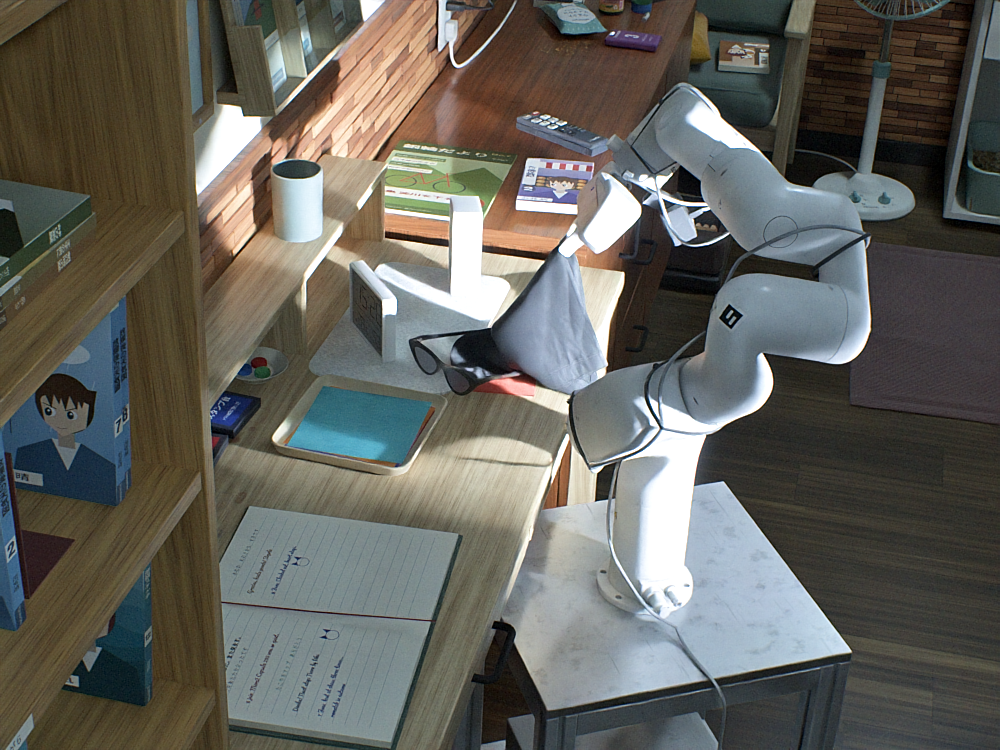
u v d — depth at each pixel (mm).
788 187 1808
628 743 2372
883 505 3335
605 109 3103
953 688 2871
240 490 2030
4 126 1268
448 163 2853
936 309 4047
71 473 1335
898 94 4723
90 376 1294
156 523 1324
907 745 2746
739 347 1746
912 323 3982
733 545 2267
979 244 4374
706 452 3479
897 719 2799
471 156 2881
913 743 2751
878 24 4638
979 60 4210
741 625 2122
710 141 2020
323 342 2337
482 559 1928
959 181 4601
